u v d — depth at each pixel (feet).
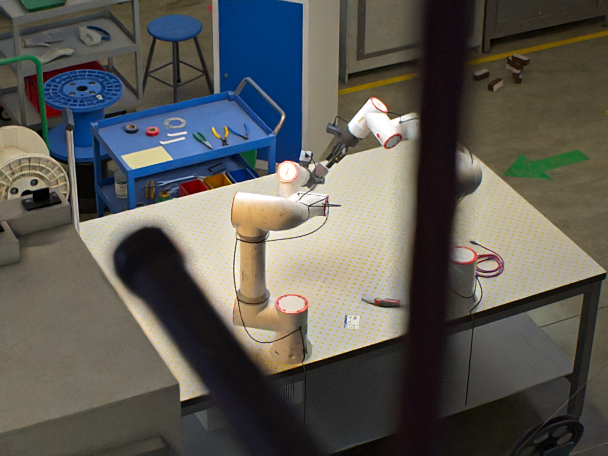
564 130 27.752
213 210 21.376
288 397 2.934
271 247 20.588
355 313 19.326
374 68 29.906
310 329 19.092
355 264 20.198
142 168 22.027
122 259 3.347
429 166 2.036
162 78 29.843
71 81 25.694
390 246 20.508
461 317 19.188
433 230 2.090
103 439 12.709
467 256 19.025
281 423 2.853
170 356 18.754
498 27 30.059
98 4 26.712
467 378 20.855
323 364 18.657
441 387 2.244
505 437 20.996
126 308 13.582
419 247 2.111
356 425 20.160
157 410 12.772
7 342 13.239
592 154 27.035
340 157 19.390
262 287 18.266
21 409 12.502
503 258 20.186
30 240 14.512
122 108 27.962
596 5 30.743
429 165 2.035
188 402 18.116
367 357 18.937
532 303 19.626
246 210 17.635
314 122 26.488
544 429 14.960
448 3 1.909
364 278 19.934
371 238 20.679
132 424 12.746
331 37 26.474
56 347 13.159
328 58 26.543
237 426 2.914
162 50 30.816
